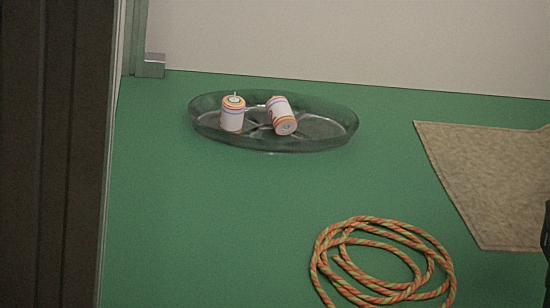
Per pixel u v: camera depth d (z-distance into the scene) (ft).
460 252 4.197
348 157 4.817
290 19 5.384
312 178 4.596
